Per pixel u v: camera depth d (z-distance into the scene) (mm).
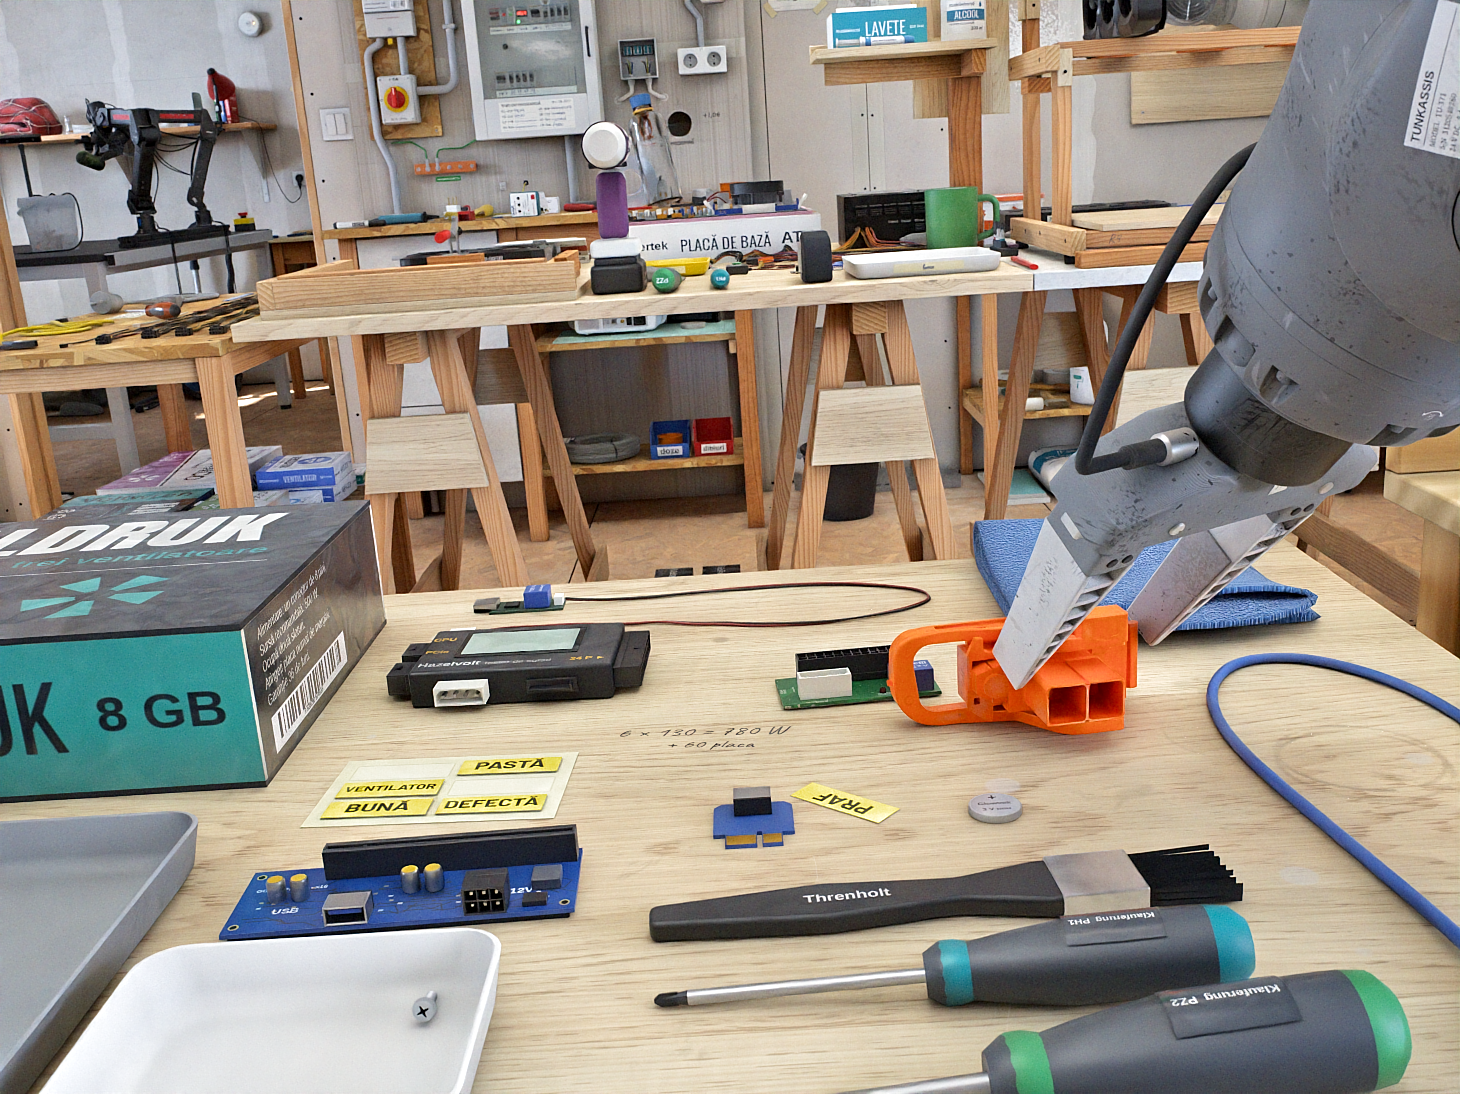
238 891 501
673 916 450
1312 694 610
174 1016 418
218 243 5526
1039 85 1980
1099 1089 344
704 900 459
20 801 587
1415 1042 377
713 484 4162
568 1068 390
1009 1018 399
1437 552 799
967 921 450
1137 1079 343
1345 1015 345
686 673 685
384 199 3936
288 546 684
